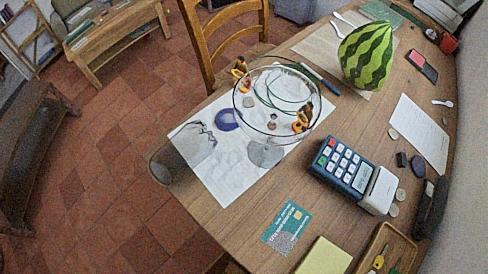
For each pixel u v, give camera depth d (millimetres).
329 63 463
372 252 275
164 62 1525
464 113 385
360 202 301
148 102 1344
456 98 441
